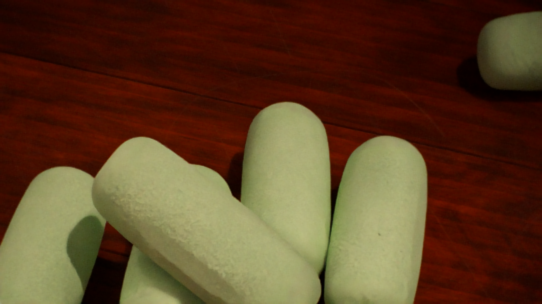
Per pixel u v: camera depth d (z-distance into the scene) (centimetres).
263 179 54.8
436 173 60.1
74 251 52.3
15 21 68.3
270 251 48.9
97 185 49.0
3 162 60.6
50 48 66.7
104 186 48.6
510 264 56.1
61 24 68.1
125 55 66.3
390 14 68.8
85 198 54.1
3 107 63.4
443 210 58.4
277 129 56.7
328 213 54.8
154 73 65.3
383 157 55.1
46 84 64.7
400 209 53.3
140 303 50.2
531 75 62.2
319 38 67.3
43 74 65.2
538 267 56.0
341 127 62.4
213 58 66.1
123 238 57.2
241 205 49.7
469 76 65.1
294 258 49.4
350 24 68.2
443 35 67.5
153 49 66.6
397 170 54.7
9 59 66.1
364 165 55.1
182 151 61.2
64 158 60.8
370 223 52.6
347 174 55.6
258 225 49.3
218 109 63.3
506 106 63.5
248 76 65.1
